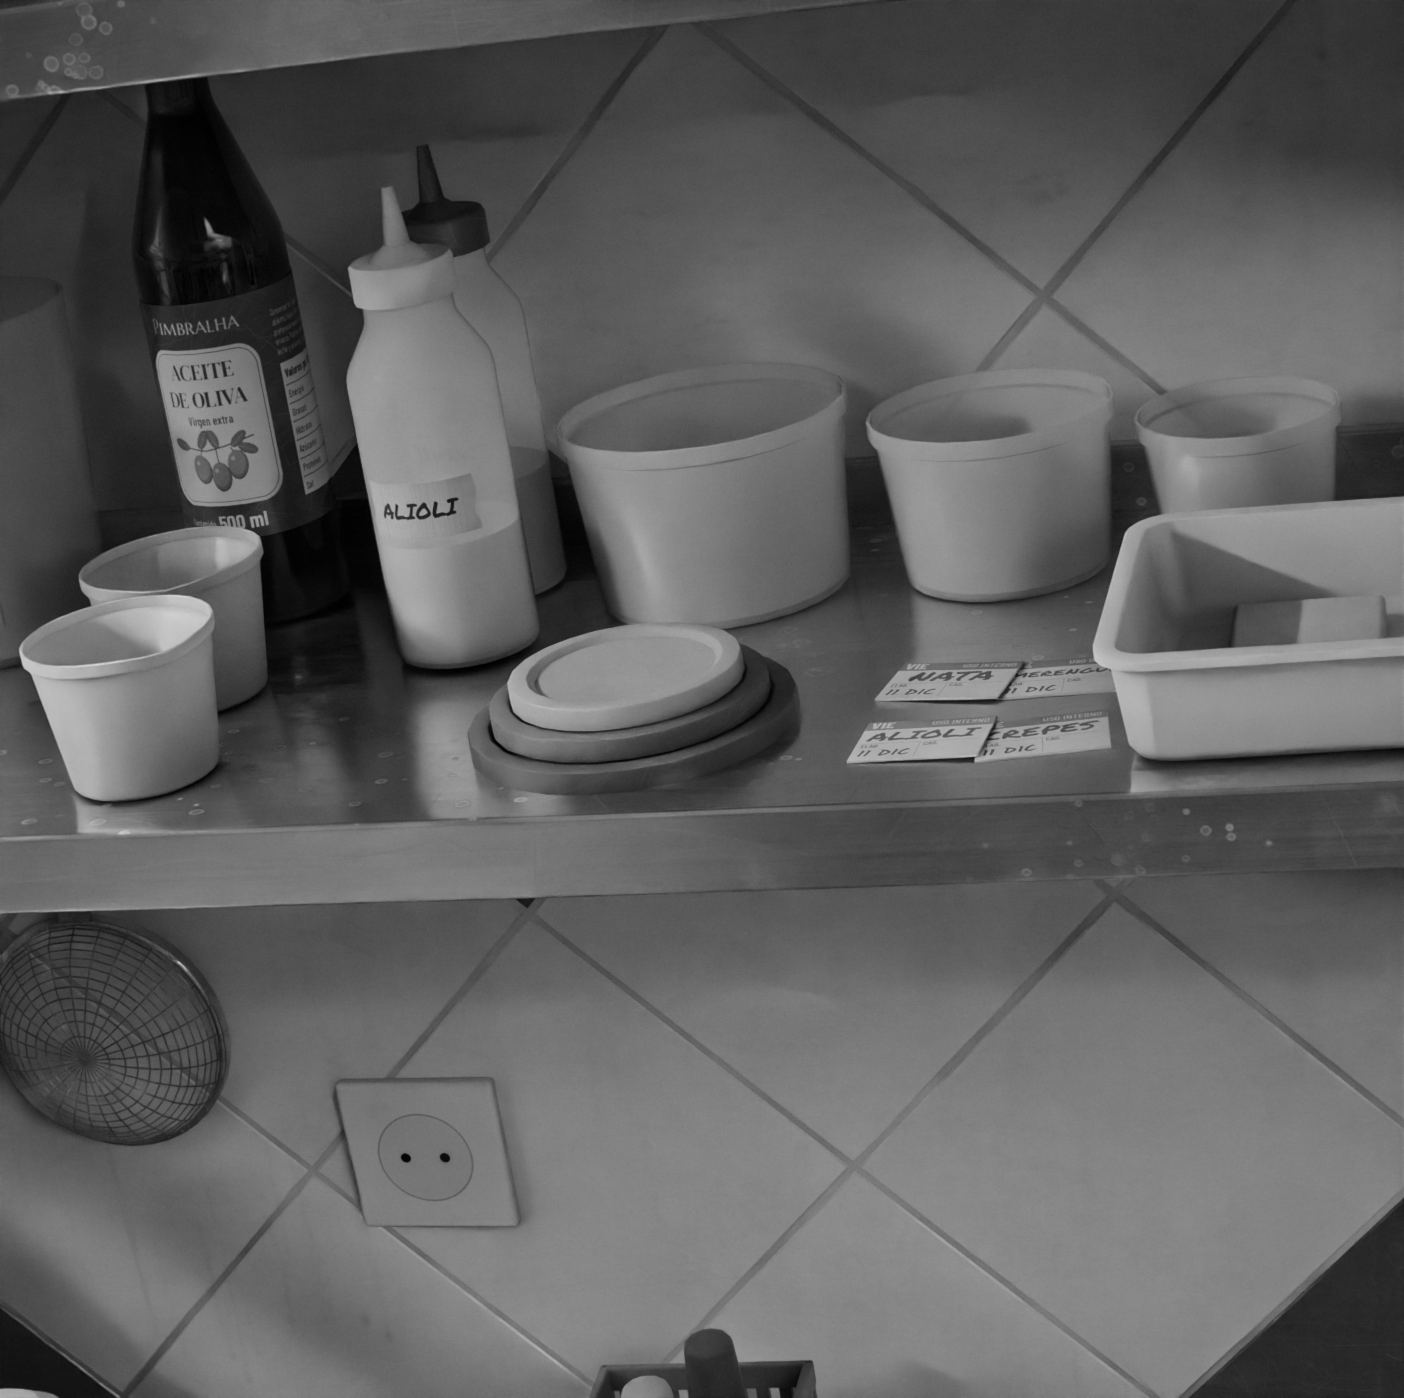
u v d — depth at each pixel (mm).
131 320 1574
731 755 1275
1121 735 1247
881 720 1296
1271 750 1202
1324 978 1560
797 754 1276
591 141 1488
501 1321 1745
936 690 1311
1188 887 1559
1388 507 1307
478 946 1661
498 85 1488
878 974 1614
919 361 1492
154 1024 1725
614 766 1267
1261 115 1413
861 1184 1661
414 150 1509
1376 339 1439
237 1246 1767
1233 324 1451
